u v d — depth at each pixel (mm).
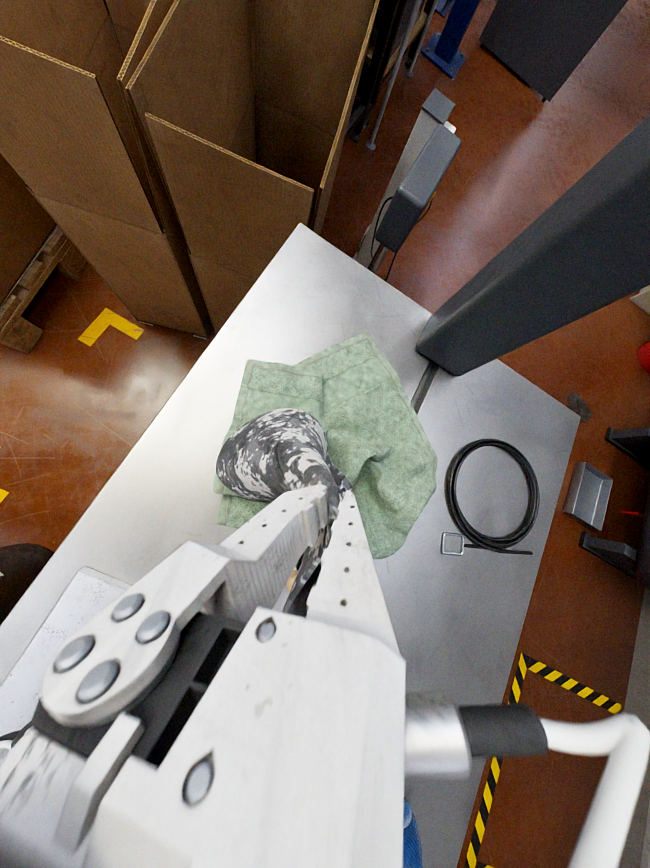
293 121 773
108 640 54
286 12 601
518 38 1742
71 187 543
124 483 301
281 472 182
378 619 62
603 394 1607
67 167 504
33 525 893
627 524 1494
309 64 665
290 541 99
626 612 1400
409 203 514
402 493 319
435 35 1734
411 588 359
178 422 324
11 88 400
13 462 906
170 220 628
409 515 310
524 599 396
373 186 1444
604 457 1531
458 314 323
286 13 602
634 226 189
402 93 1601
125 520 296
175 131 392
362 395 380
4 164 725
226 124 635
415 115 1599
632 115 2166
